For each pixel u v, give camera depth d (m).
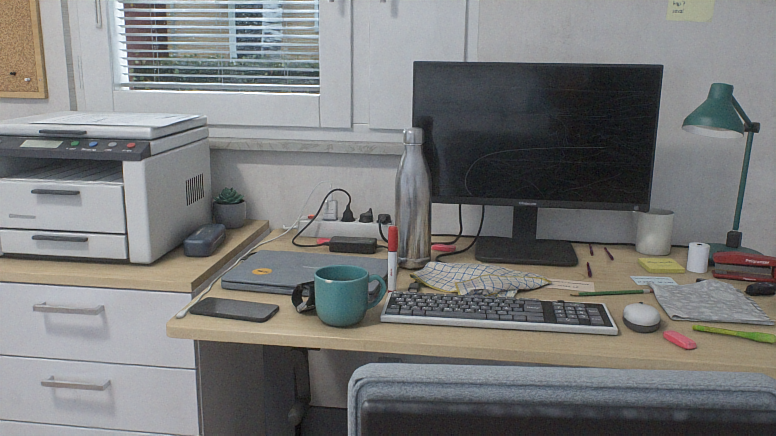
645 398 0.688
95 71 1.933
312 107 1.873
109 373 1.494
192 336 1.222
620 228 1.818
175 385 1.479
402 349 1.174
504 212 1.849
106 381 1.487
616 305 1.347
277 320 1.255
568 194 1.614
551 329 1.214
